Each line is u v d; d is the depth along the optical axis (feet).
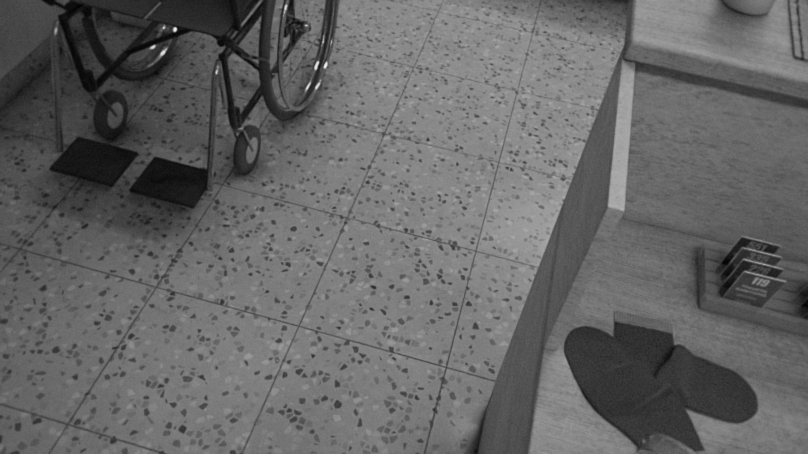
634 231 3.439
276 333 5.643
